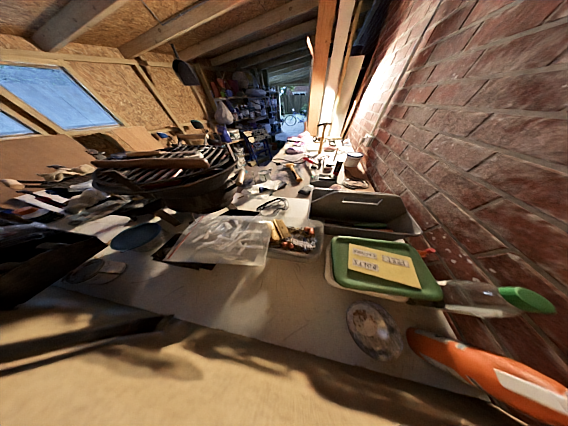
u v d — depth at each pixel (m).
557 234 0.195
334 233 0.479
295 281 0.379
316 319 0.313
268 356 0.235
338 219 0.566
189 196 0.365
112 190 0.286
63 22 0.987
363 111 1.283
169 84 1.875
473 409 0.200
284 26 1.685
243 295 0.353
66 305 0.278
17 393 0.108
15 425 0.089
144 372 0.151
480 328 0.256
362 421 0.143
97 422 0.099
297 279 0.383
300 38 2.080
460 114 0.365
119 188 0.322
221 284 0.375
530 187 0.227
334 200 0.463
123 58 1.489
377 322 0.304
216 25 1.414
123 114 1.657
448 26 0.458
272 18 1.402
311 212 0.557
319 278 0.384
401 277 0.242
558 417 0.135
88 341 0.160
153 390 0.132
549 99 0.224
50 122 1.278
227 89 2.198
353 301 0.339
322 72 1.367
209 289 0.366
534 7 0.261
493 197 0.270
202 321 0.313
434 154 0.424
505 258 0.240
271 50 2.269
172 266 0.418
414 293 0.223
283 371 0.201
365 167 0.981
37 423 0.092
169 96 1.928
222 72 2.352
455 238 0.326
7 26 0.974
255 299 0.346
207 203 0.415
